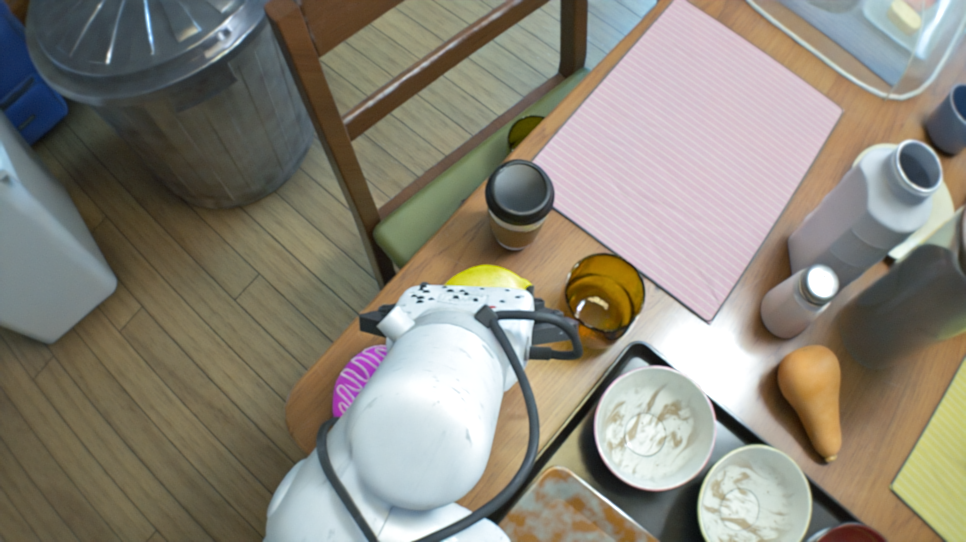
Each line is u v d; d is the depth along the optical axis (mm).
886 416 744
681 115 857
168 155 1310
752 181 830
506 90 1679
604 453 681
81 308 1454
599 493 715
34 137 1580
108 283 1471
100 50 1034
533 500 690
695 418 705
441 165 1169
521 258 800
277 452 1414
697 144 844
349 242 1556
